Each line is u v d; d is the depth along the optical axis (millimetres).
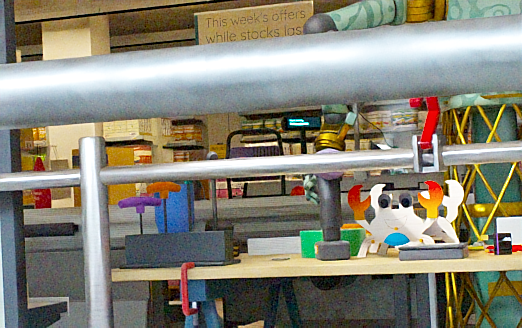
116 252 4003
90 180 2237
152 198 2432
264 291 4324
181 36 15640
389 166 2061
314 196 2624
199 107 765
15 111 803
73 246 4053
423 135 2019
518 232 2533
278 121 16423
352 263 2185
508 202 2816
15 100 800
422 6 2671
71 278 4058
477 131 2831
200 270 2261
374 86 723
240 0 15059
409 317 3693
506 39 693
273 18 12213
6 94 802
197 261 2354
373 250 2440
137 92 771
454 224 2747
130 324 3951
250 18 12297
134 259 2399
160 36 15782
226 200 3863
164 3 12864
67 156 14135
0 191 2397
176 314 4440
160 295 3960
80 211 4032
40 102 795
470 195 3653
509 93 2671
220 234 2338
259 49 747
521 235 2531
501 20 701
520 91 2671
